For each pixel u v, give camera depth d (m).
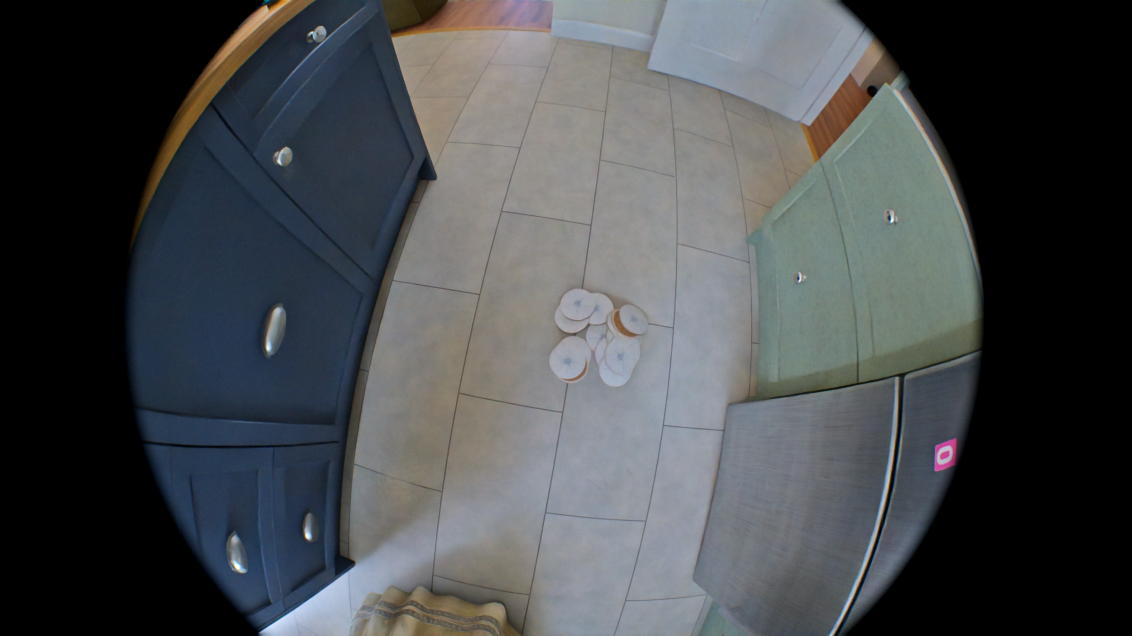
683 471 0.929
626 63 1.412
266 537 0.400
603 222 1.129
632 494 0.907
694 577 0.780
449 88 1.299
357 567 0.779
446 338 1.002
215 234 0.304
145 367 0.177
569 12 1.296
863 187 0.503
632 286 1.074
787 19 0.806
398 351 0.983
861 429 0.398
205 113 0.192
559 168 1.182
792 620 0.334
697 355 1.025
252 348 0.432
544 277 1.067
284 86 0.328
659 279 1.085
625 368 0.953
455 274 1.056
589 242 1.106
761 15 0.851
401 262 1.059
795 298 0.795
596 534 0.870
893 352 0.406
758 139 1.325
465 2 1.621
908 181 0.347
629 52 1.451
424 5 1.349
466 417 0.945
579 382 0.988
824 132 1.447
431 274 1.052
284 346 0.529
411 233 1.088
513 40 1.437
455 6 1.600
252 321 0.427
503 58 1.378
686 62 1.295
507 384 0.977
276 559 0.410
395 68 0.636
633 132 1.257
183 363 0.261
